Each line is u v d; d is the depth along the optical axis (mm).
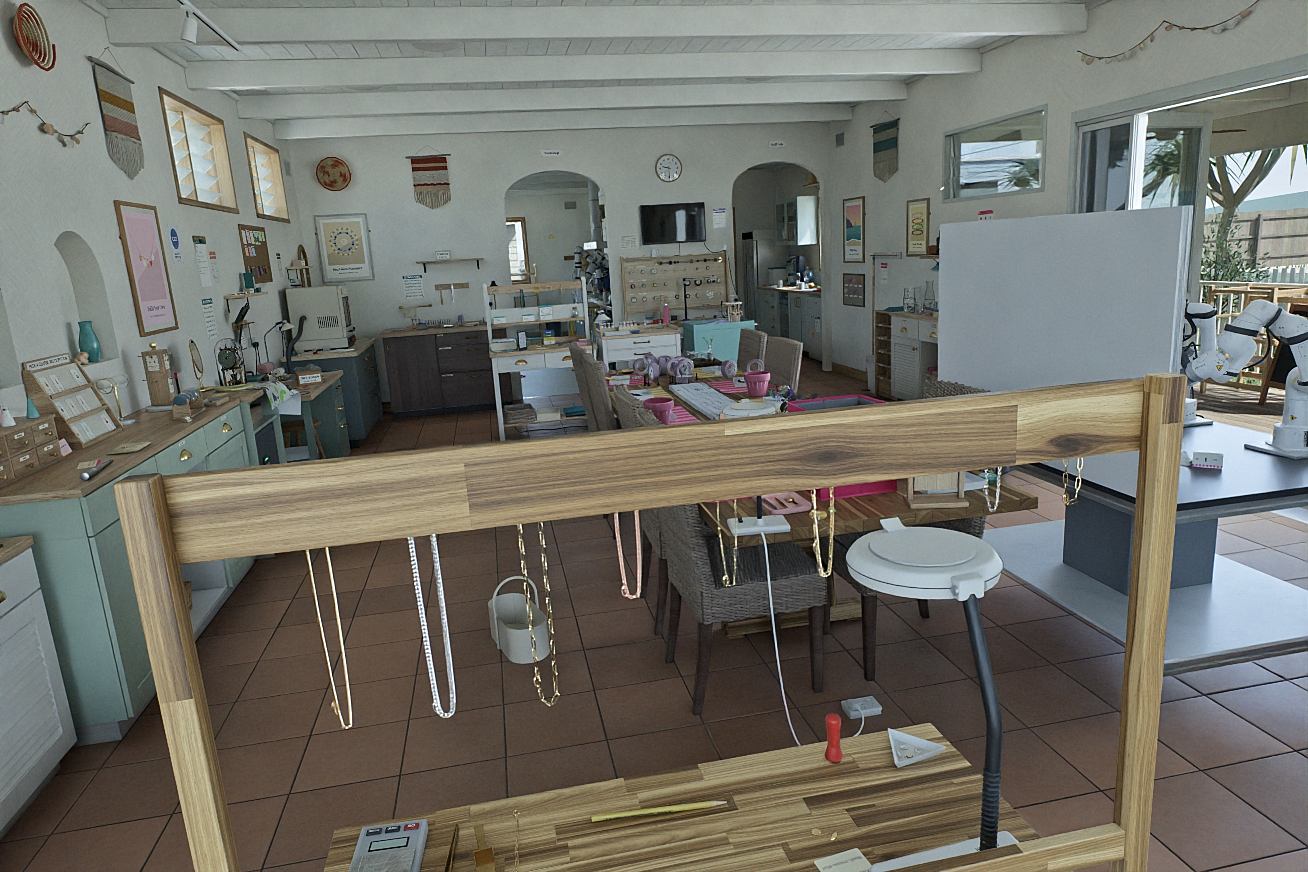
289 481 559
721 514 2589
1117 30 5174
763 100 7457
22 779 2458
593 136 8964
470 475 583
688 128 9148
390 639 3575
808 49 6235
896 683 2981
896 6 5139
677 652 3307
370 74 5705
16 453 2872
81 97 3981
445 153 8702
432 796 2508
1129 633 723
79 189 3865
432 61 5766
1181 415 667
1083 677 2947
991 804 788
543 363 6999
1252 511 2523
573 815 1016
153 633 540
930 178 7472
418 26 4630
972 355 3309
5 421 2899
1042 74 5886
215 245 5754
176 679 550
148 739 2912
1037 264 2864
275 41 4509
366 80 5707
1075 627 3314
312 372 5960
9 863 2327
